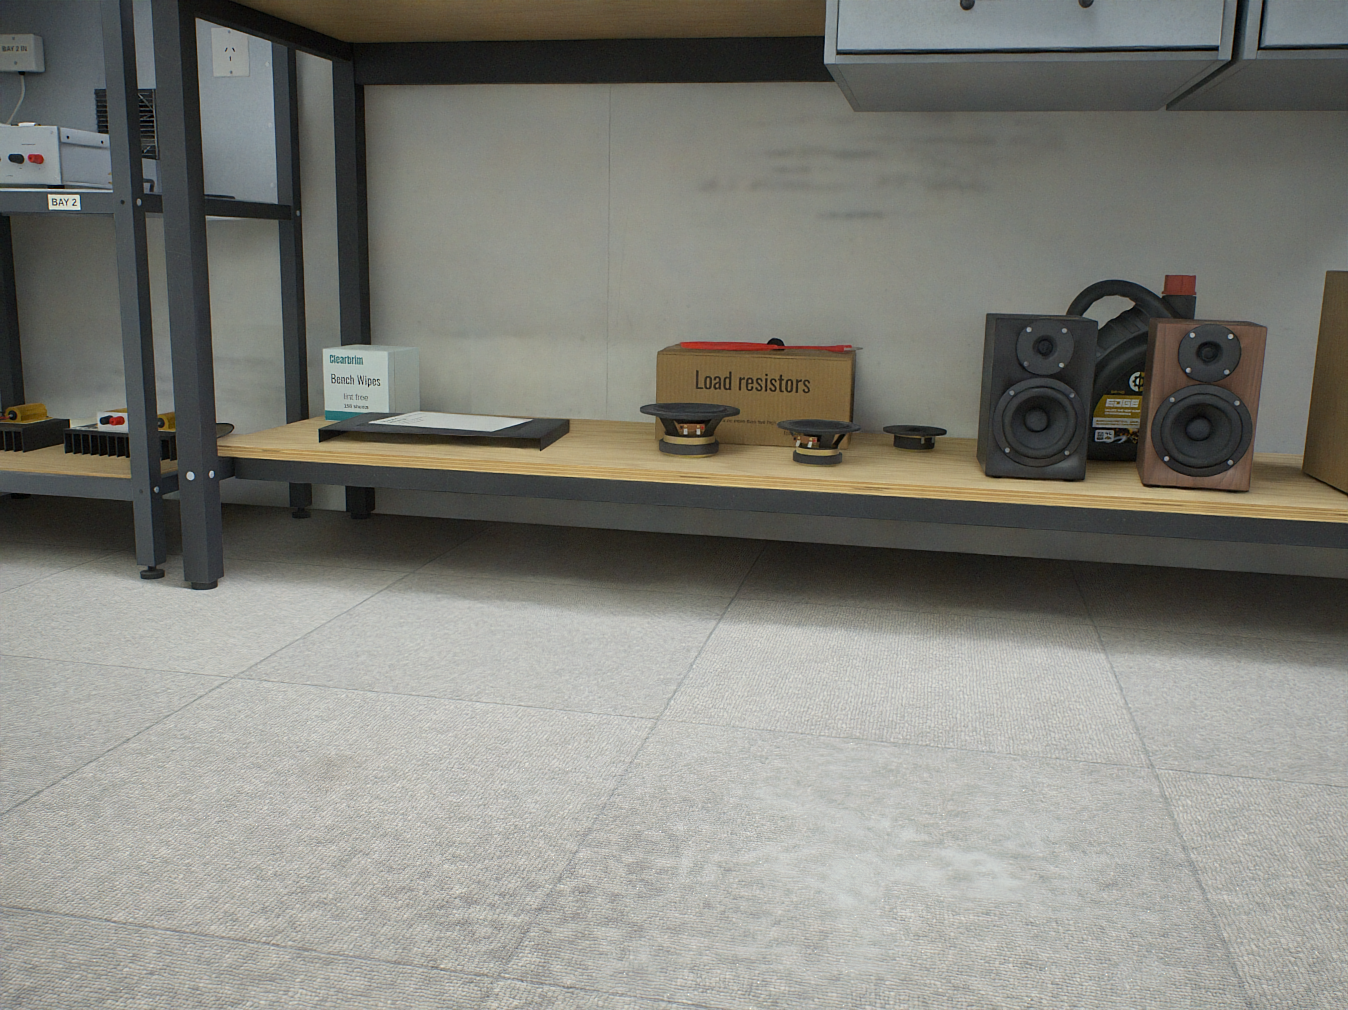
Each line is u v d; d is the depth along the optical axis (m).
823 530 2.166
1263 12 1.391
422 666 1.492
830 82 2.036
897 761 1.240
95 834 1.053
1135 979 0.872
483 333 2.241
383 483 1.791
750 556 2.068
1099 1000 0.846
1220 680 1.501
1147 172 1.961
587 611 1.733
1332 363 1.671
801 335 2.122
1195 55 1.387
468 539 2.146
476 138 2.177
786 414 1.913
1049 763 1.243
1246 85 1.576
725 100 2.076
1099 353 1.844
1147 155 1.957
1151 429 1.623
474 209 2.201
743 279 2.125
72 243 2.380
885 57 1.455
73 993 0.830
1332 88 1.587
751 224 2.105
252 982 0.846
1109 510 1.586
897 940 0.915
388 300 2.267
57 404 2.453
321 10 1.835
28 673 1.439
